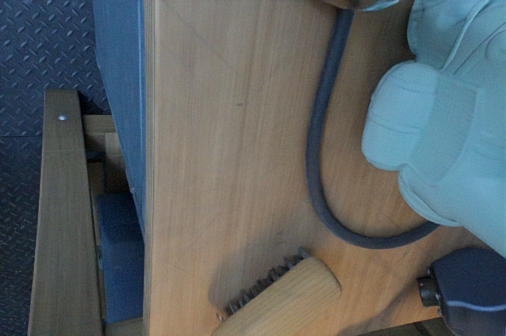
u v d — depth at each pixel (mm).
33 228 1166
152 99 212
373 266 342
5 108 993
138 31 366
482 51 175
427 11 218
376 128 210
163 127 217
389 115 203
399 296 376
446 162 190
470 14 190
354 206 298
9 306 1265
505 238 174
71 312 468
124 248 815
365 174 286
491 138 176
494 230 177
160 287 272
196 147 229
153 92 208
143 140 396
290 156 255
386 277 355
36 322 453
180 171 233
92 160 881
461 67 184
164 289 274
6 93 978
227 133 232
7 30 921
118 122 613
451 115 186
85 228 588
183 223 252
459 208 190
